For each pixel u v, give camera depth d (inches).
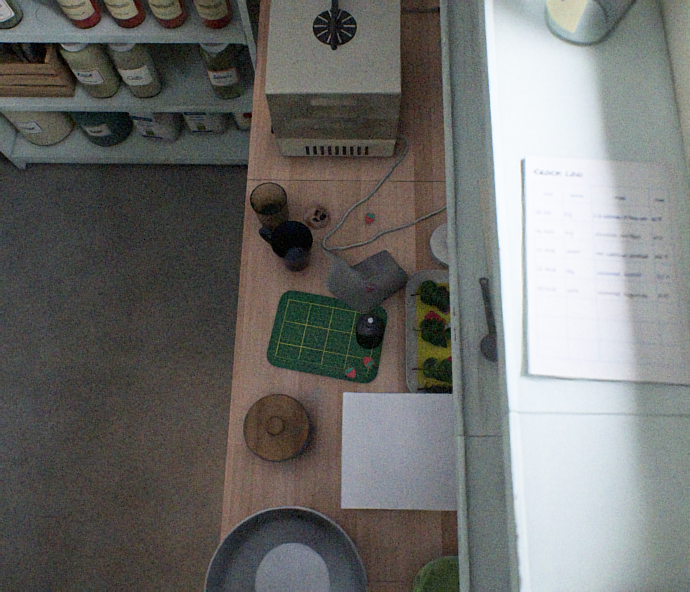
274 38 47.68
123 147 91.73
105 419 83.62
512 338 20.46
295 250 52.98
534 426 19.96
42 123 87.02
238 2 61.23
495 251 21.99
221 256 90.47
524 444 19.79
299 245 52.89
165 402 84.18
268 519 44.76
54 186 94.39
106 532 79.29
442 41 37.04
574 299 21.00
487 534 28.55
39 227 92.36
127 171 94.95
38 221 92.66
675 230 21.71
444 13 36.95
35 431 83.29
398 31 47.68
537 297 21.03
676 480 19.39
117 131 89.50
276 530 45.56
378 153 54.62
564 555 18.79
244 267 52.89
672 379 20.14
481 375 30.77
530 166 22.56
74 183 94.48
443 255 51.55
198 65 80.36
